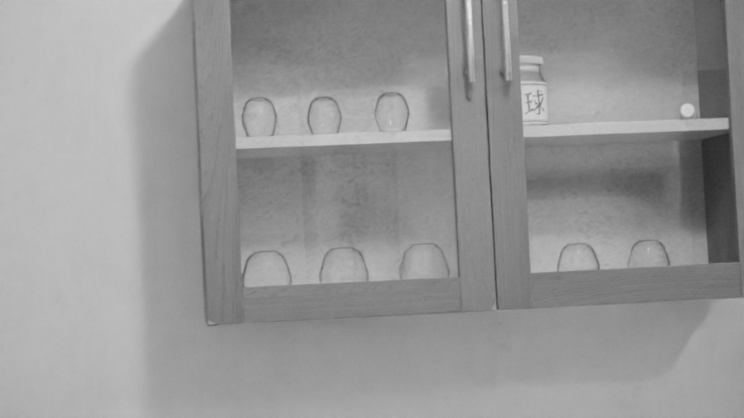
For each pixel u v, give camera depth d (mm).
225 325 2658
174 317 2649
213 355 2654
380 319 2687
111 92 2655
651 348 2737
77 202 2640
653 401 2733
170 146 2662
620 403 2726
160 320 2646
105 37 2658
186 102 2668
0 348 2616
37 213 2632
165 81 2666
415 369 2690
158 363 2643
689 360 2743
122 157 2652
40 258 2629
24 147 2635
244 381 2657
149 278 2648
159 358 2643
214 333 2655
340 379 2675
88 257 2638
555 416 2713
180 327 2650
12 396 2614
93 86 2652
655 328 2739
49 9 2650
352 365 2678
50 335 2625
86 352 2631
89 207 2642
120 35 2661
